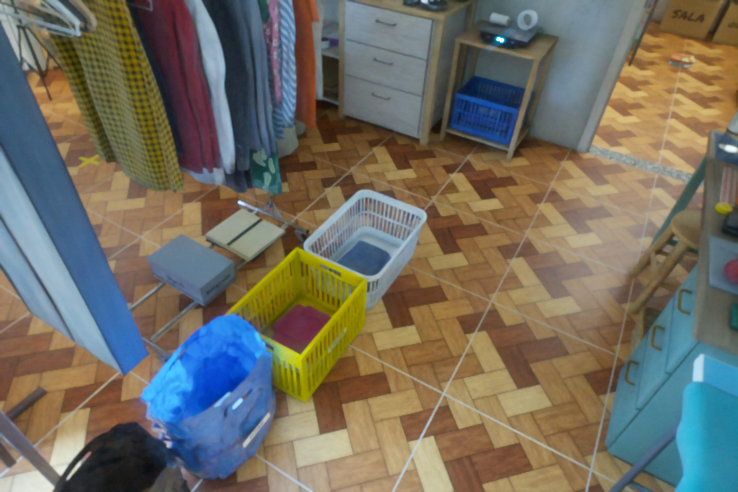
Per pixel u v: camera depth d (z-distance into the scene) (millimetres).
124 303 1525
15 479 1612
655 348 1548
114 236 2527
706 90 4382
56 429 1746
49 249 1268
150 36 1463
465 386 1964
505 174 3164
